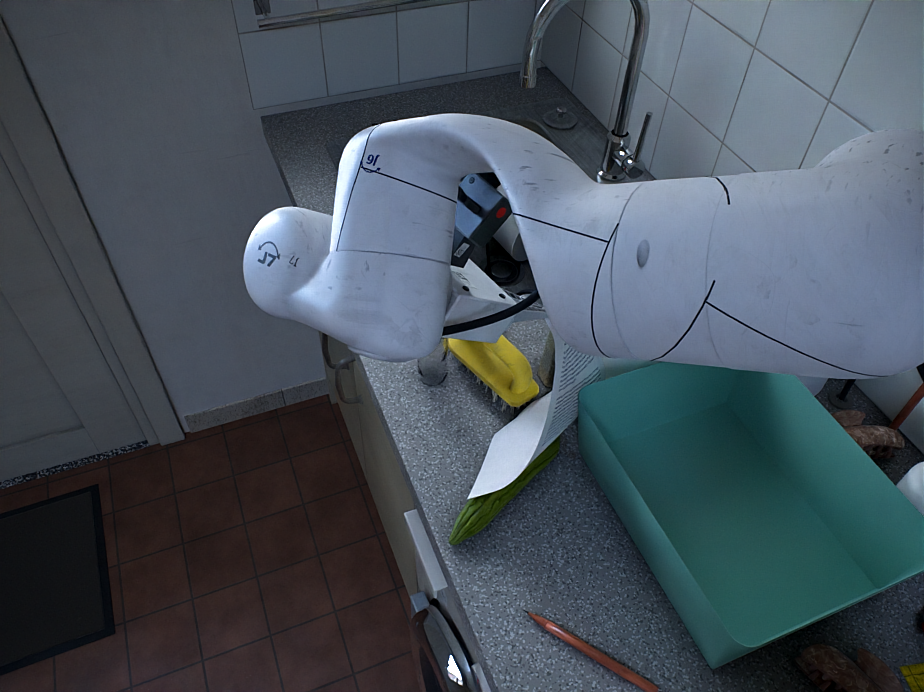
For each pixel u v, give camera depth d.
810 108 0.943
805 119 0.955
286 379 2.010
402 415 0.940
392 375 0.985
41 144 1.294
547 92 1.503
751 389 0.926
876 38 0.830
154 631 1.643
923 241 0.249
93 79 1.274
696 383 0.920
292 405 2.079
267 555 1.773
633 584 0.797
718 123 1.113
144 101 1.334
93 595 1.688
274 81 1.396
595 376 0.889
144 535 1.798
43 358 1.655
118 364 1.730
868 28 0.836
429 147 0.402
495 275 1.372
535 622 0.766
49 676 1.572
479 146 0.367
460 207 0.562
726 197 0.292
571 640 0.746
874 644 0.761
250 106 1.418
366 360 1.001
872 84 0.850
